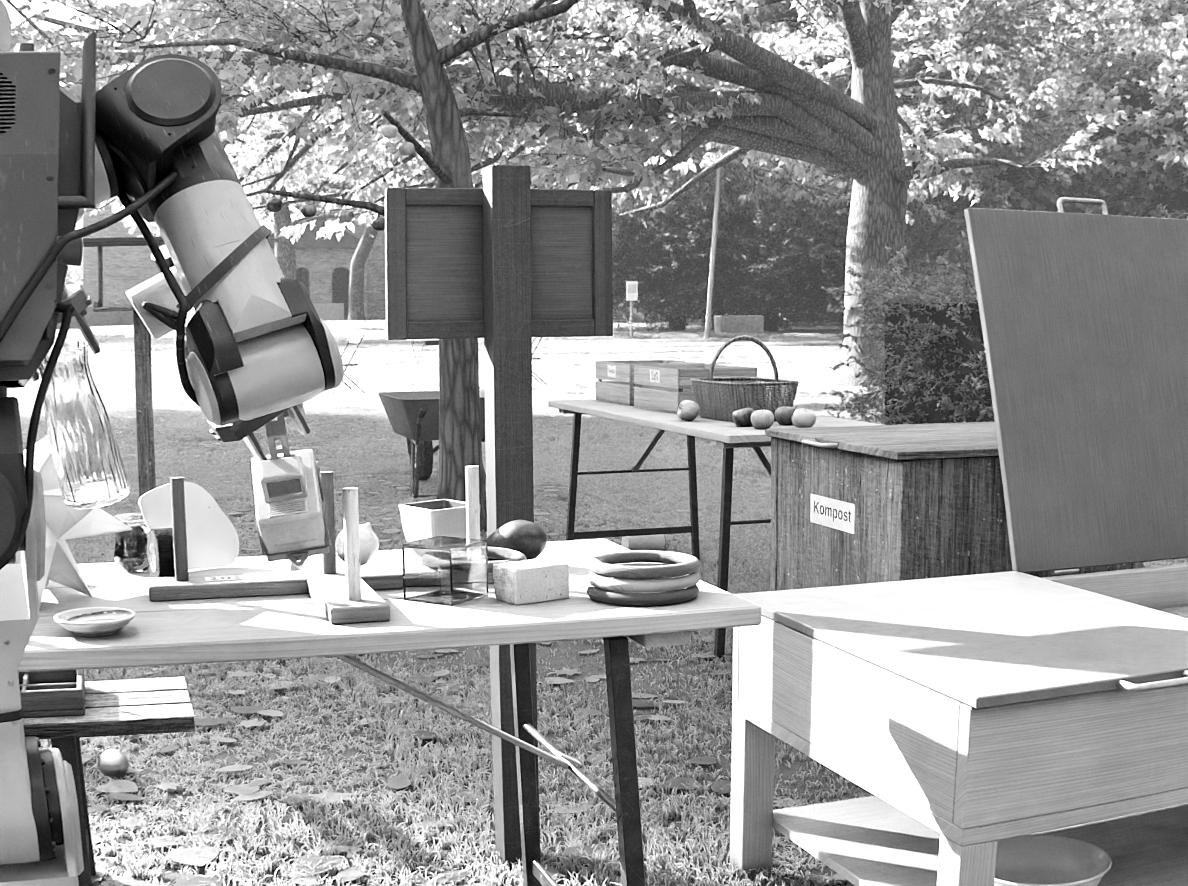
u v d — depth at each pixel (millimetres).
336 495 8624
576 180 15415
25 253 1218
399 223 2713
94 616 1742
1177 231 3201
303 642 1703
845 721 2329
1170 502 3071
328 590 1883
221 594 1929
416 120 15699
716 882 2740
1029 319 3033
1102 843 2527
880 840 2605
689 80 18178
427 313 2755
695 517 6163
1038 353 3026
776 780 3380
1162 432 3093
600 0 18623
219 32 14980
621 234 43426
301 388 1386
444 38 16105
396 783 3326
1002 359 2996
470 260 2769
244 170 18275
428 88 6960
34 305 1232
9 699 1388
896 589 2750
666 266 41937
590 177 15572
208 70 1370
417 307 2748
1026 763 2021
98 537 6938
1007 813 2020
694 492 6145
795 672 2496
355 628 1752
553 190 2796
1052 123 39240
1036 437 2990
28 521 1290
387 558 2252
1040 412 3003
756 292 40499
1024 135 38830
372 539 2154
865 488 3616
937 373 9700
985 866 2019
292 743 3684
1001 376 2988
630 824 1899
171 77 1351
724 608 1865
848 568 3713
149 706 2469
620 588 1883
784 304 42841
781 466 4057
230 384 1347
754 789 2722
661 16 17386
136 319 6036
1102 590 2962
